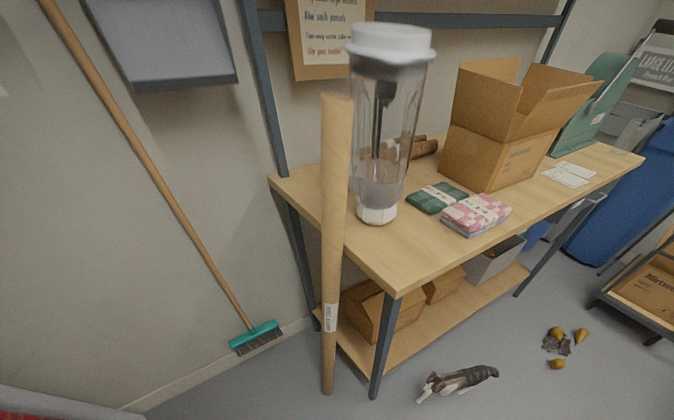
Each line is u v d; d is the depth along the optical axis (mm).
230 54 528
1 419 696
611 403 1393
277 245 1031
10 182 531
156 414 1229
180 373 1207
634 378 1492
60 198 589
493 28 934
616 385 1459
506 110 623
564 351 1551
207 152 690
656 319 1542
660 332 1510
